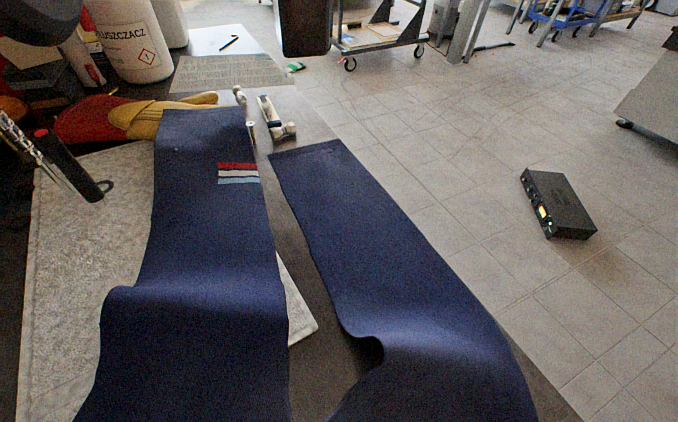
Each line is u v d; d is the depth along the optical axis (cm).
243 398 29.1
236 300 32.1
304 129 60.8
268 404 28.9
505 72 281.7
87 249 39.8
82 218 43.3
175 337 29.4
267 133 59.5
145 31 64.5
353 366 31.6
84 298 35.2
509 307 125.4
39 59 52.5
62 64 59.6
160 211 44.1
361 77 265.8
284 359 31.1
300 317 34.5
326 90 247.6
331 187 49.3
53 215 43.5
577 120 227.6
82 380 29.6
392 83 259.6
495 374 29.5
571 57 311.3
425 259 40.5
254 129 60.3
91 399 28.4
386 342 26.0
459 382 27.0
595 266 140.2
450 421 27.6
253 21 357.4
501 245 146.8
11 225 41.9
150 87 70.6
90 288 36.1
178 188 46.5
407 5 422.2
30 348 31.4
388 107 232.2
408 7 415.7
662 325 122.2
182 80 73.3
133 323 28.6
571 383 106.9
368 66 281.6
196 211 44.4
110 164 51.3
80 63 65.8
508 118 226.5
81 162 51.4
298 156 54.5
